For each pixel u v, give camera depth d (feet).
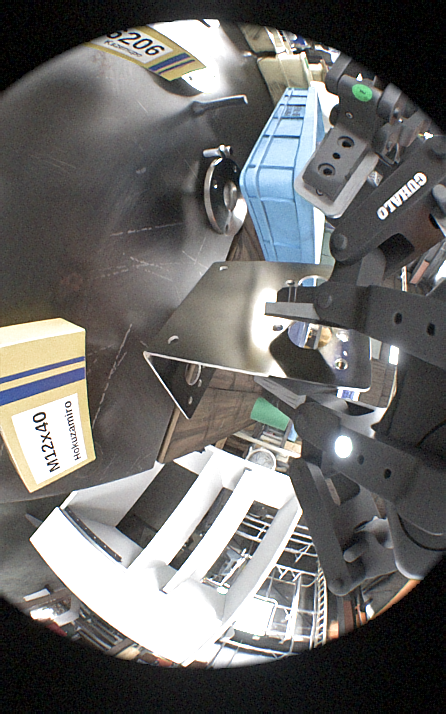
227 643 4.557
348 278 0.195
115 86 0.380
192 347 0.398
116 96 0.418
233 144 1.172
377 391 22.458
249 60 0.820
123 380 1.004
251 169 0.760
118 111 0.473
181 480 7.511
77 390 0.594
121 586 1.421
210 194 1.057
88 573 1.494
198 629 0.951
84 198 0.573
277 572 13.931
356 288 0.169
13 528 1.827
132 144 0.613
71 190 0.518
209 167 1.014
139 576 1.663
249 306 0.432
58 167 0.436
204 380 0.658
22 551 1.847
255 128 1.353
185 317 0.465
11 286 0.466
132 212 0.771
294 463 0.230
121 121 0.512
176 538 2.667
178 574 1.667
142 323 1.022
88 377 0.822
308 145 0.639
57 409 0.538
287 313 0.283
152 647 0.654
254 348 0.357
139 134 0.610
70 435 0.592
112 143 0.544
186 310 0.481
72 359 0.559
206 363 0.364
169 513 7.515
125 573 1.595
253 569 2.006
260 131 1.447
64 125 0.358
